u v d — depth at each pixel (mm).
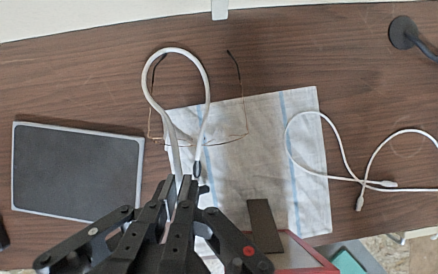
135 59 329
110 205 337
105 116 335
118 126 337
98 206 337
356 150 344
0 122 334
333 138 342
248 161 341
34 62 327
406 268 963
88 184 334
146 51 328
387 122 341
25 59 326
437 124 343
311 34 329
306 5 326
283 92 335
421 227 357
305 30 328
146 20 324
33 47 325
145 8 296
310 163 344
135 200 337
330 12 326
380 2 327
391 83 336
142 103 334
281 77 334
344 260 626
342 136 342
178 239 106
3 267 354
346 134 342
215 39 328
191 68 331
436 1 326
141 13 308
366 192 350
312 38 329
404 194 352
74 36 325
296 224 352
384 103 339
